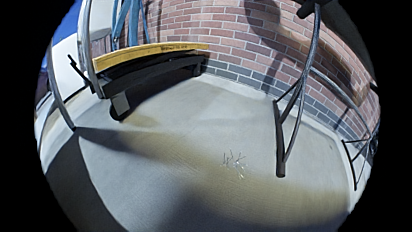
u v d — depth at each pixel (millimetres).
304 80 287
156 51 380
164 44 398
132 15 494
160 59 478
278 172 265
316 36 166
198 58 762
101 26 644
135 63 485
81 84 532
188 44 544
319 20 109
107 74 336
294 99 359
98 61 176
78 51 352
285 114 415
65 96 350
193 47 600
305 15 203
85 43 111
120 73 403
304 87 284
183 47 520
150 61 428
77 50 309
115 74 377
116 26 570
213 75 980
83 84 559
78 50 348
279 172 260
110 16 667
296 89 338
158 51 389
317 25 132
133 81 368
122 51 242
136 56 305
